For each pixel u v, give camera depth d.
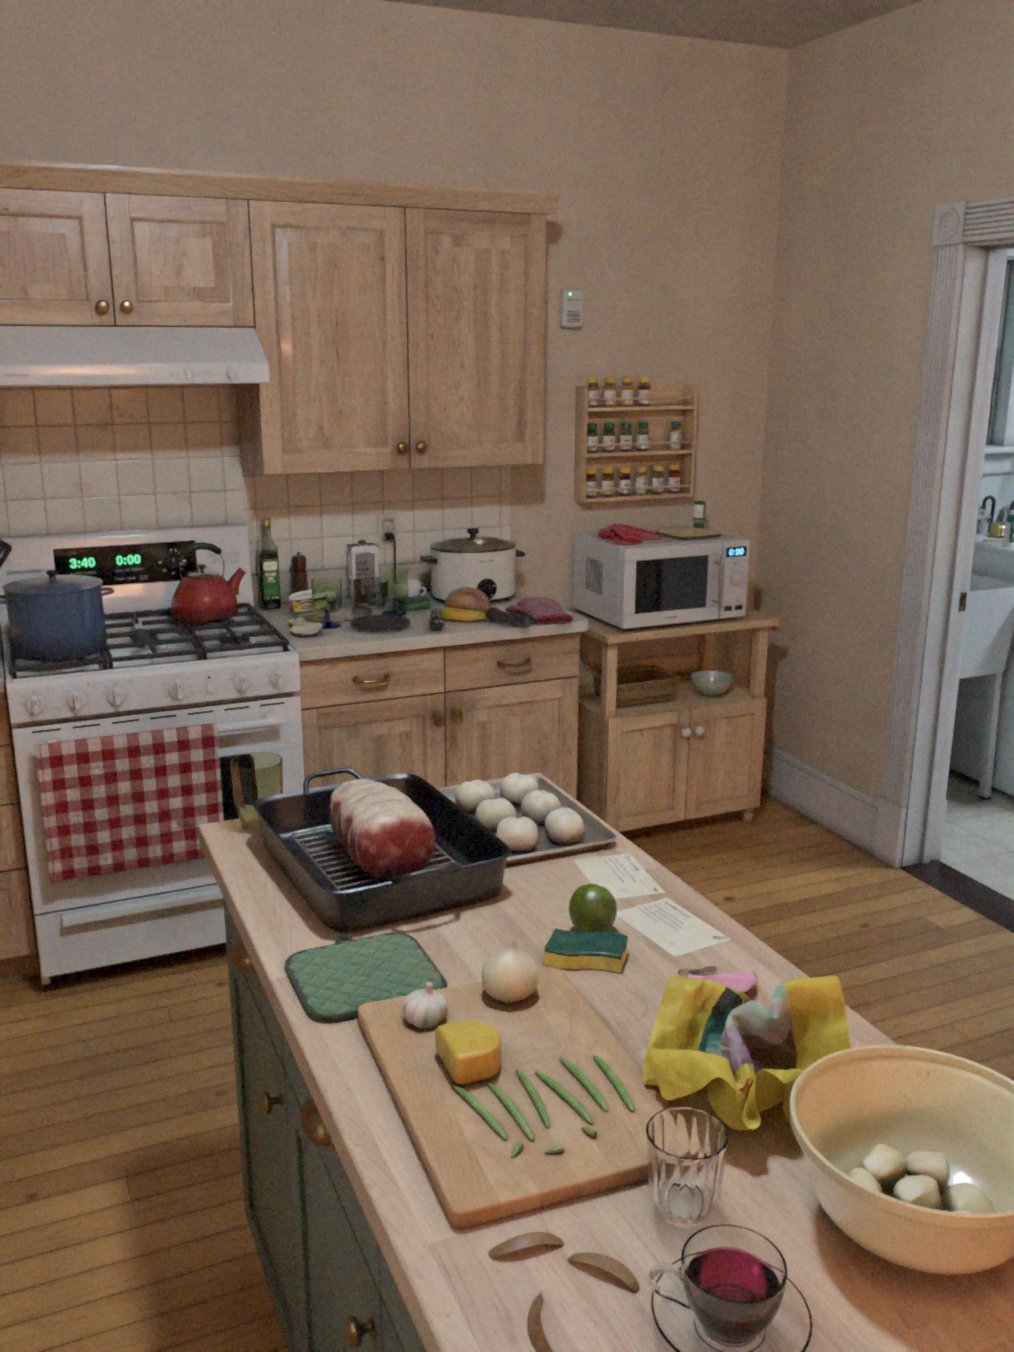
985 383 3.651
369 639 3.409
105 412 3.531
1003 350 4.932
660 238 4.118
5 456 3.452
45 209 3.048
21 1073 2.899
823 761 4.382
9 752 3.085
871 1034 1.461
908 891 3.872
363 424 3.529
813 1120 1.186
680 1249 1.113
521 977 1.470
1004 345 4.925
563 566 4.294
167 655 3.143
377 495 3.936
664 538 4.092
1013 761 4.617
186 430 3.638
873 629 4.050
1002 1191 1.151
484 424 3.683
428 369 3.571
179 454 3.647
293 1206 1.783
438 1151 1.218
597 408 4.104
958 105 3.464
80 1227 2.395
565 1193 1.170
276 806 2.022
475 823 1.916
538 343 3.685
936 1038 3.052
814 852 4.169
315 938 1.694
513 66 3.762
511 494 4.139
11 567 3.464
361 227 3.380
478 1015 1.465
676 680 4.206
